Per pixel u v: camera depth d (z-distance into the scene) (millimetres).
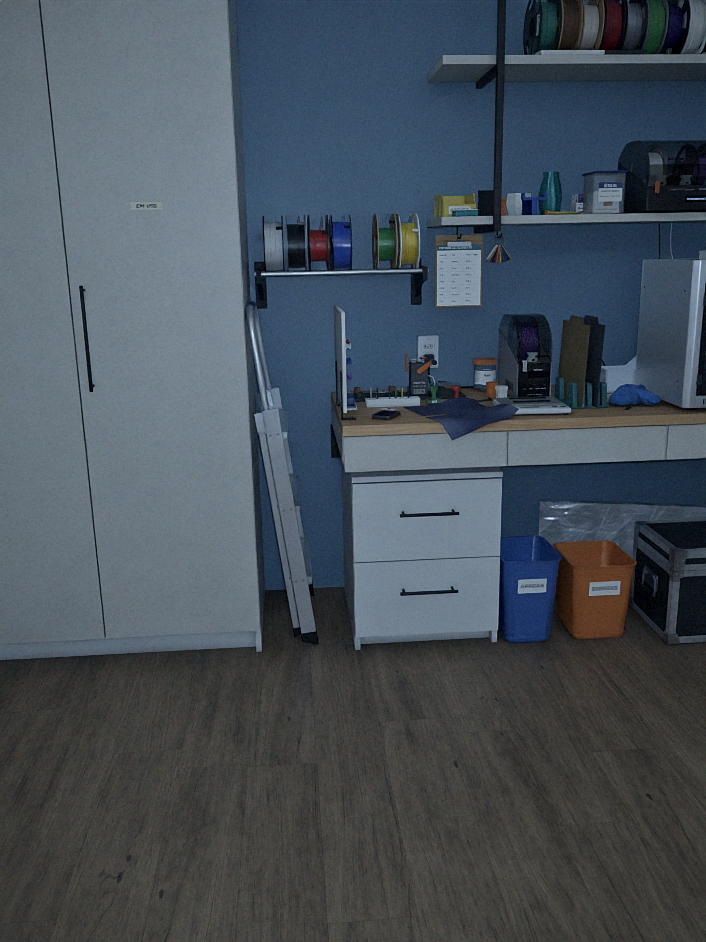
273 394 3051
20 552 2642
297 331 3079
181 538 2672
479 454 2582
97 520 2635
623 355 3199
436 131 2943
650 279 2817
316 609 3137
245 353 2557
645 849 1855
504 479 3287
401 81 2893
